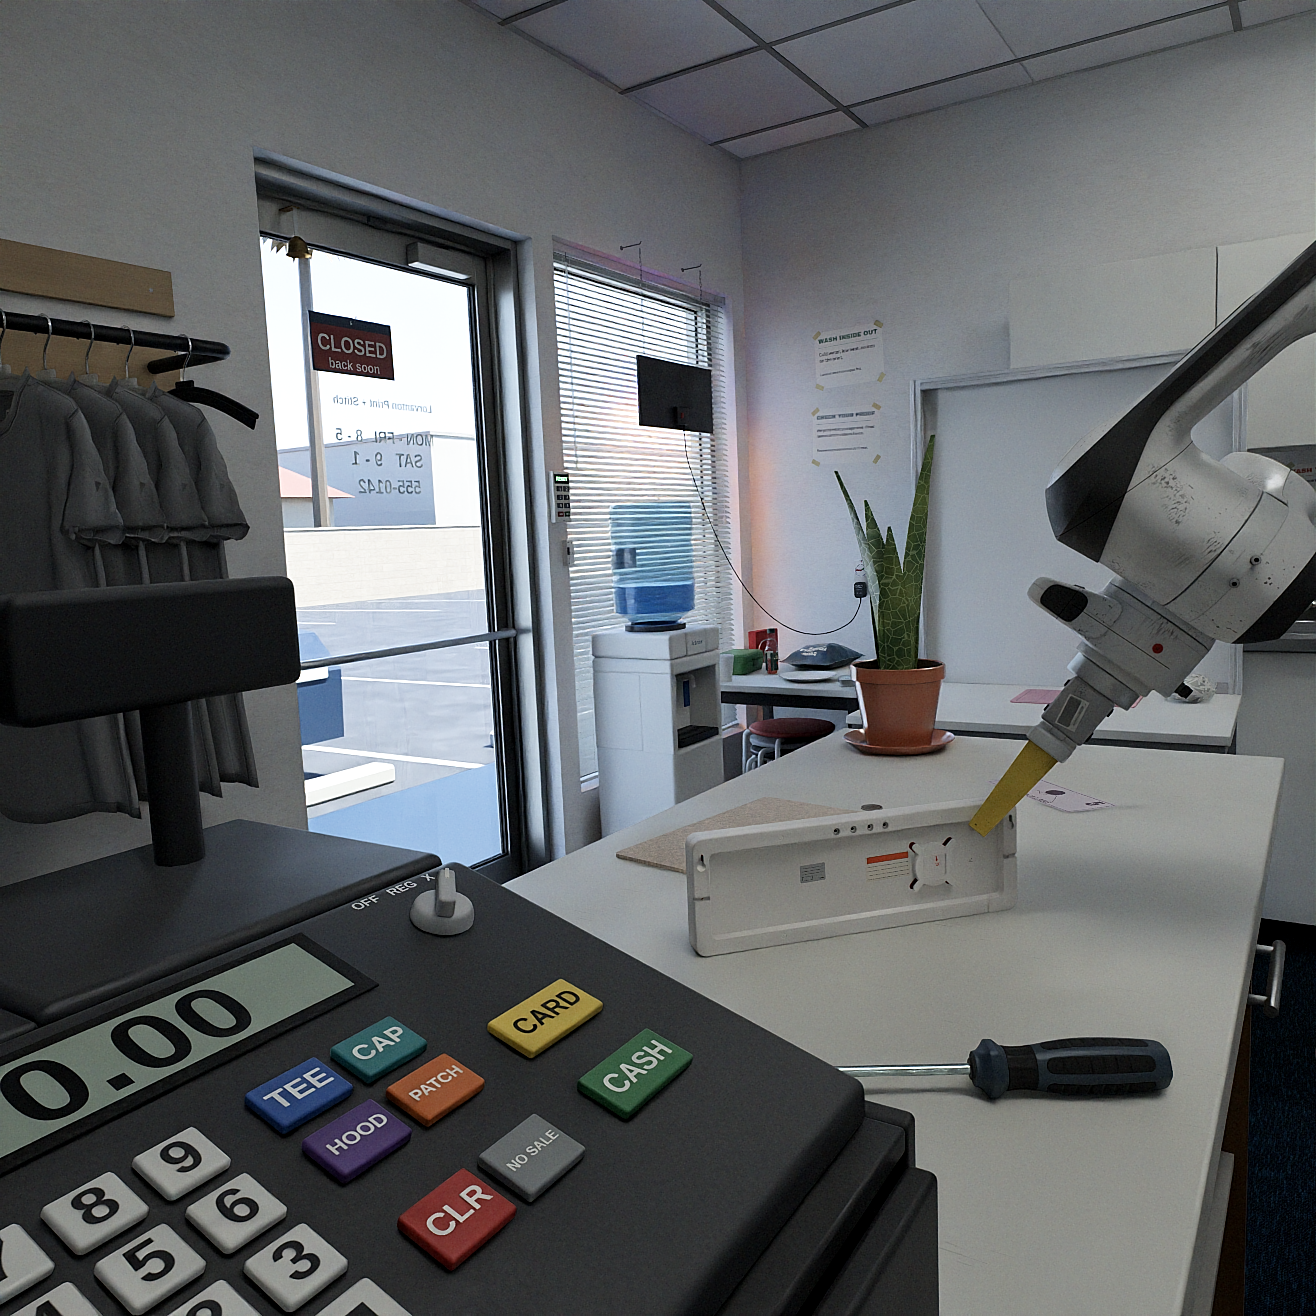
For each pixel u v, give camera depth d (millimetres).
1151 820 1083
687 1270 285
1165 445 671
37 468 1615
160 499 1679
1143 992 696
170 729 477
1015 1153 526
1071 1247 456
